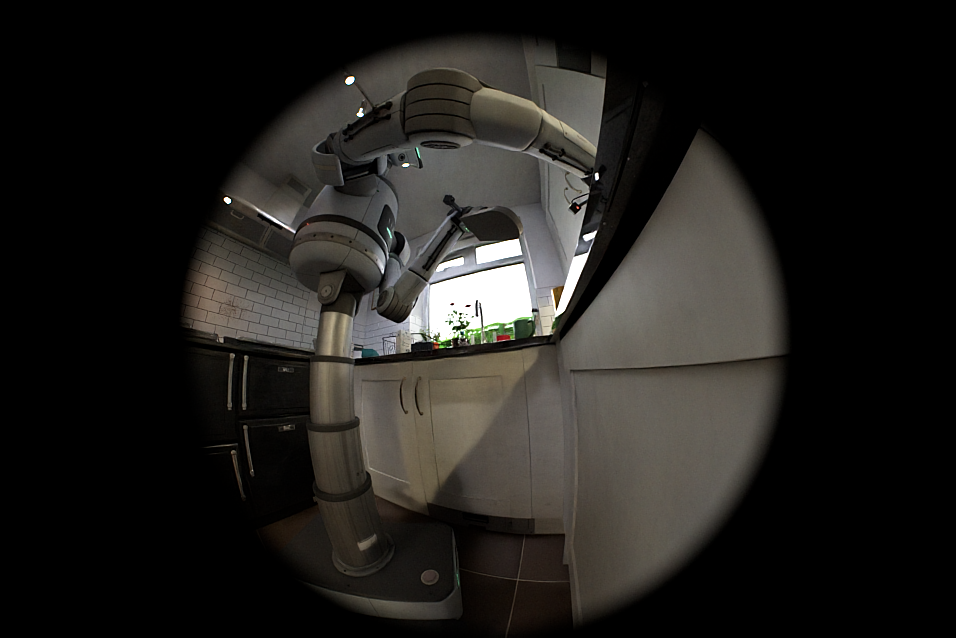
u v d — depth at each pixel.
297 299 1.015
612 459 0.161
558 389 0.578
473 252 1.780
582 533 0.223
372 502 0.300
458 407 0.677
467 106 0.109
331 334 0.343
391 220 0.480
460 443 0.645
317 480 0.237
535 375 0.611
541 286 1.278
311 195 0.894
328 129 0.478
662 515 0.056
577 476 0.334
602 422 0.206
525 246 1.613
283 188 0.606
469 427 0.648
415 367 0.762
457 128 0.127
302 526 0.330
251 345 0.412
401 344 0.820
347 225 0.327
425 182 1.150
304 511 0.423
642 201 0.067
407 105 0.101
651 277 0.081
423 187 1.195
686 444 0.057
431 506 0.649
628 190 0.062
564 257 1.092
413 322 1.618
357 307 0.460
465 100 0.102
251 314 0.642
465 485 0.601
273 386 0.478
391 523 0.382
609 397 0.184
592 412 0.253
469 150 0.919
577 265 0.165
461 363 0.701
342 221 0.314
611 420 0.176
